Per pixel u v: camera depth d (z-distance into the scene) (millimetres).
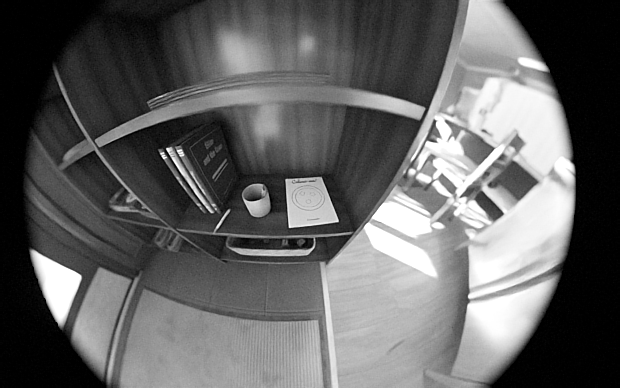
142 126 101
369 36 161
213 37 183
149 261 503
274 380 222
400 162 163
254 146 424
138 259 435
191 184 270
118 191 323
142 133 192
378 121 205
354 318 410
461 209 644
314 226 340
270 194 429
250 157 454
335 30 194
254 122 364
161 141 254
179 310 365
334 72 270
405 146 149
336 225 342
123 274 330
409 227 754
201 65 226
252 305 454
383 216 839
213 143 315
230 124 360
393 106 109
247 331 364
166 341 239
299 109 344
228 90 97
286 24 185
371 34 153
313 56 242
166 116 101
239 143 411
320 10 160
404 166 163
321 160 478
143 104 176
